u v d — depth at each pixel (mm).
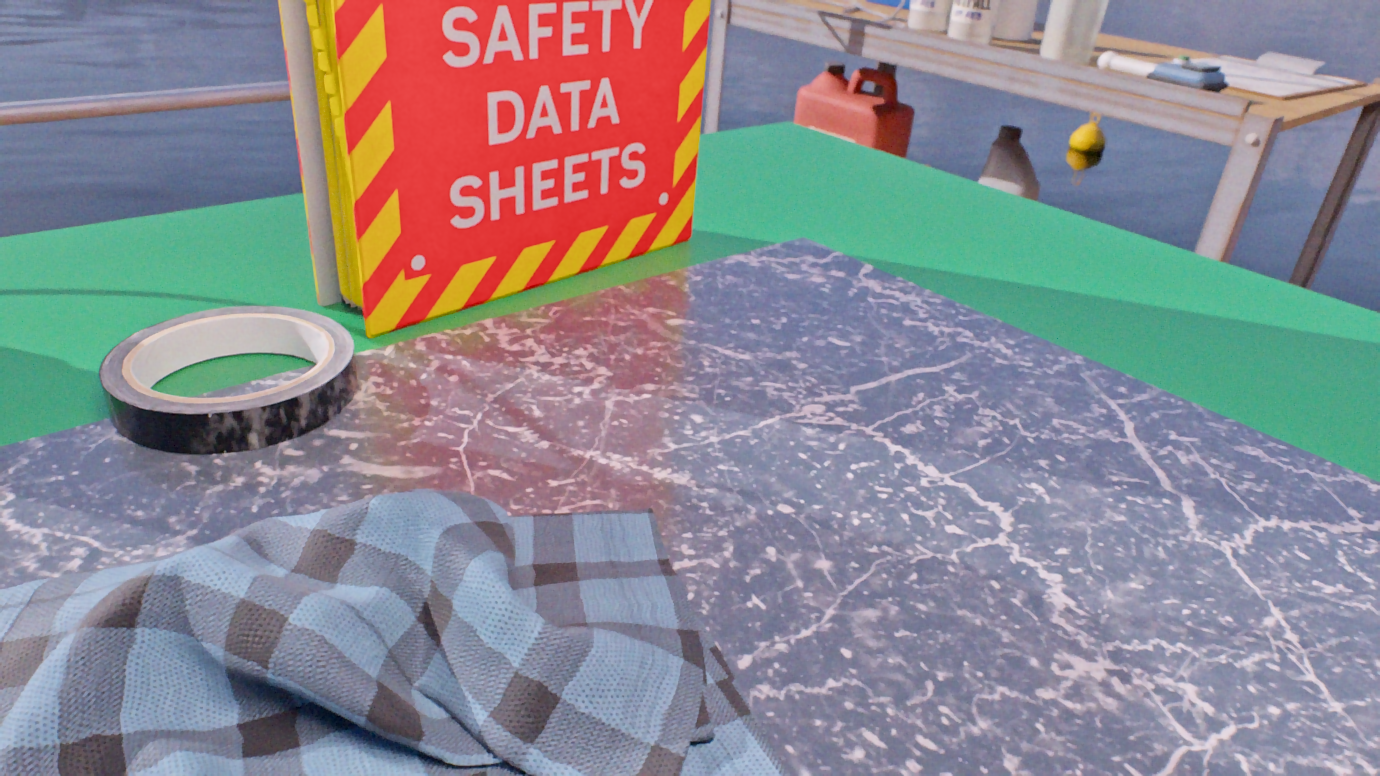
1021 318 599
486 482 399
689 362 508
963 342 558
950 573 370
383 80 452
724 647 325
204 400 399
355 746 276
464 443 423
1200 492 435
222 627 270
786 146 926
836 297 602
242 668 269
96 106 1101
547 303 563
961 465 439
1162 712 315
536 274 575
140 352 432
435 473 401
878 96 1855
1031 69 1320
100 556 341
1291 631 356
